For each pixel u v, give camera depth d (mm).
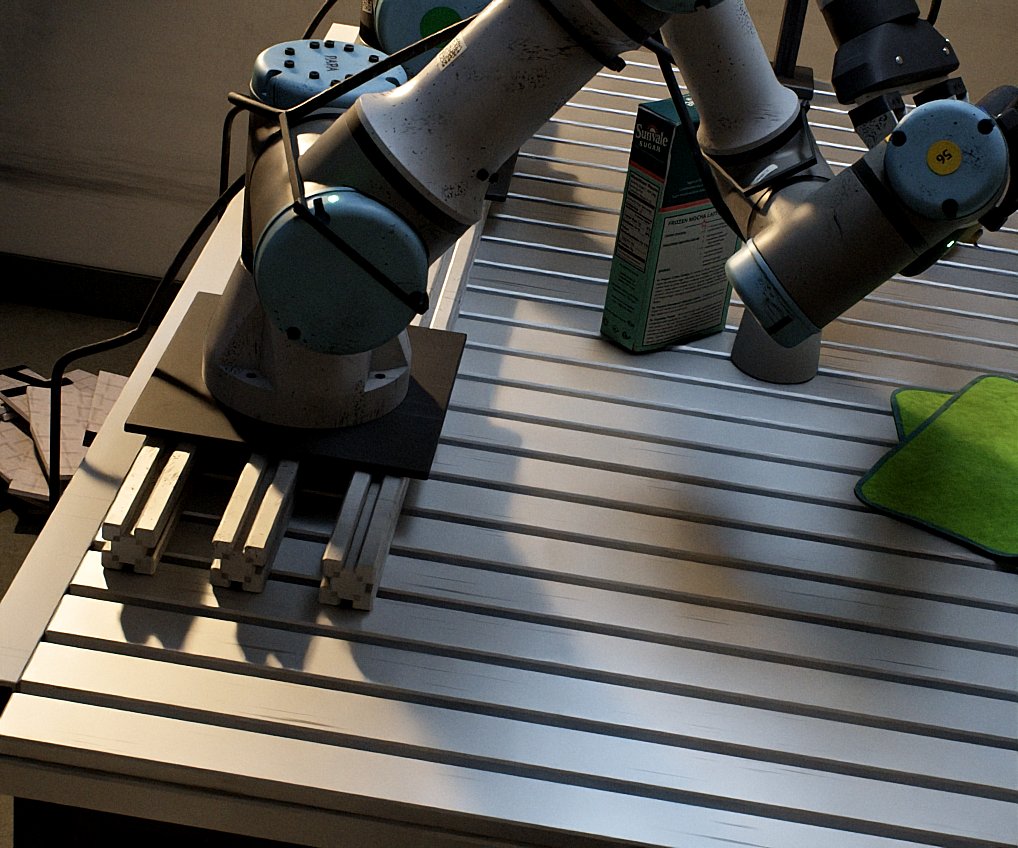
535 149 1736
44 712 1022
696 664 1124
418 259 1053
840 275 1103
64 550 1150
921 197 1072
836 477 1319
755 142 1172
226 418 1219
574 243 1581
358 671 1082
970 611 1203
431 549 1190
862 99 1371
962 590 1221
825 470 1336
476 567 1190
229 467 1241
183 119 3109
